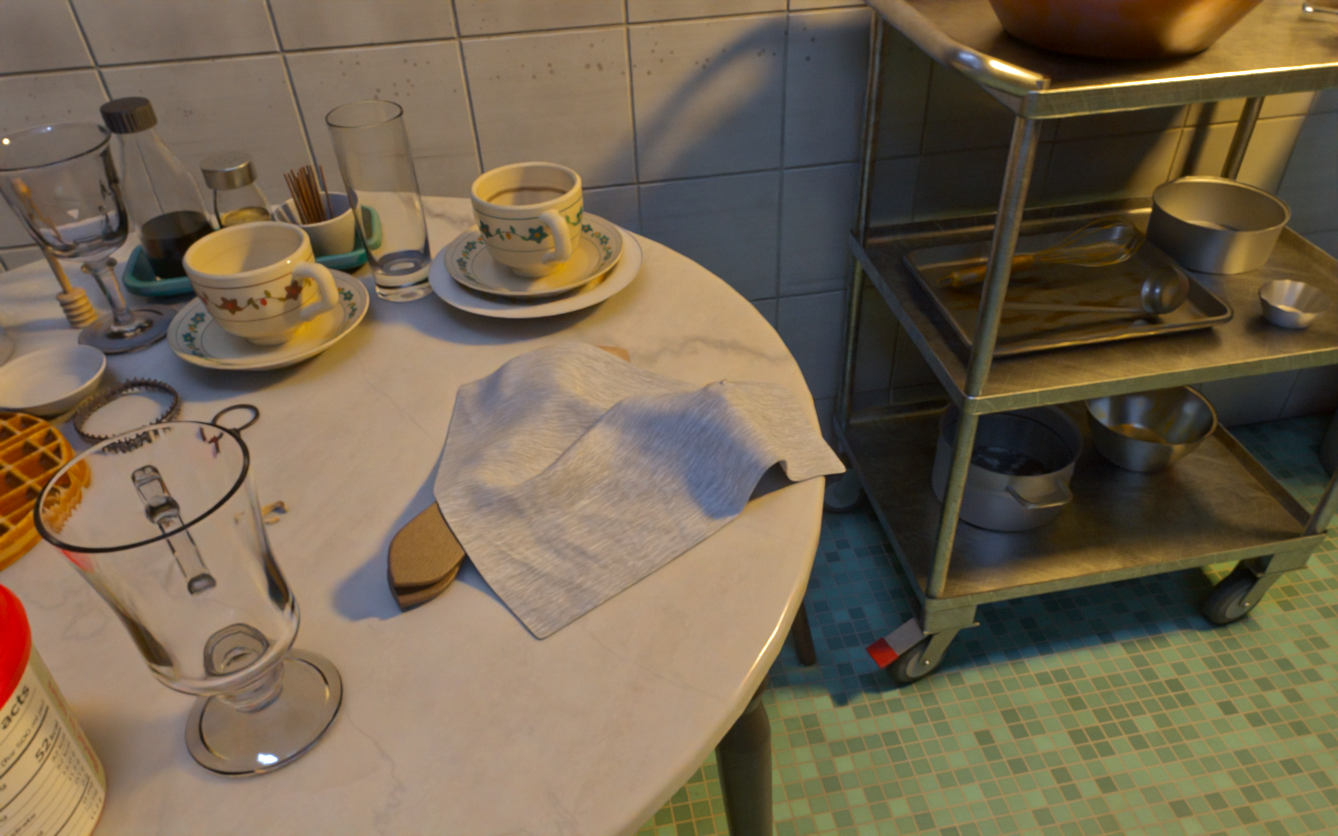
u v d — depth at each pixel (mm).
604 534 542
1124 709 1328
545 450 579
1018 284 1252
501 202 747
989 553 1330
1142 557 1318
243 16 1059
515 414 599
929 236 1365
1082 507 1398
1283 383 1758
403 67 1124
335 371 678
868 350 1523
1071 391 1048
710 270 1376
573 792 419
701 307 734
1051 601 1483
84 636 494
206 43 1068
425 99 1152
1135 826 1195
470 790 421
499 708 454
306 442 615
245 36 1071
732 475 554
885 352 1532
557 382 605
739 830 893
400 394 654
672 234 1328
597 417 598
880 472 1468
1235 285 1240
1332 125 1426
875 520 1632
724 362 675
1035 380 1088
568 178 732
